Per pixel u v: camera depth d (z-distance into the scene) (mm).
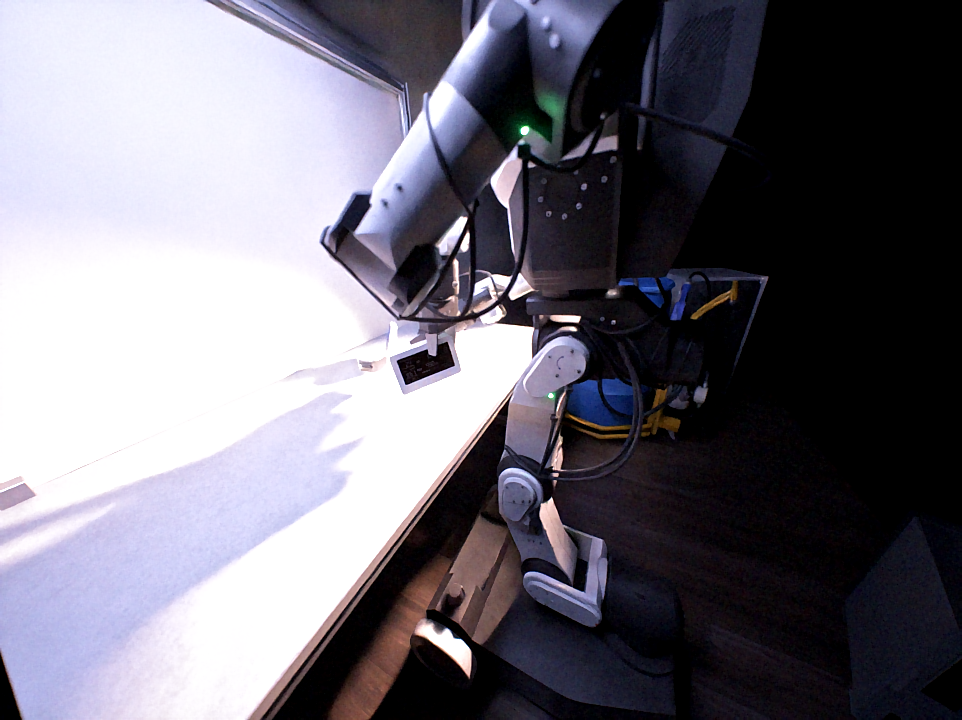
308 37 856
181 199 700
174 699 303
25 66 504
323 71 947
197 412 791
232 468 606
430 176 278
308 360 1054
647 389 1621
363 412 778
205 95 710
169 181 678
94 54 563
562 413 546
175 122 672
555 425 614
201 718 290
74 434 612
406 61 1355
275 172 869
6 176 504
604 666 735
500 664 772
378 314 1323
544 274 468
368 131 1130
